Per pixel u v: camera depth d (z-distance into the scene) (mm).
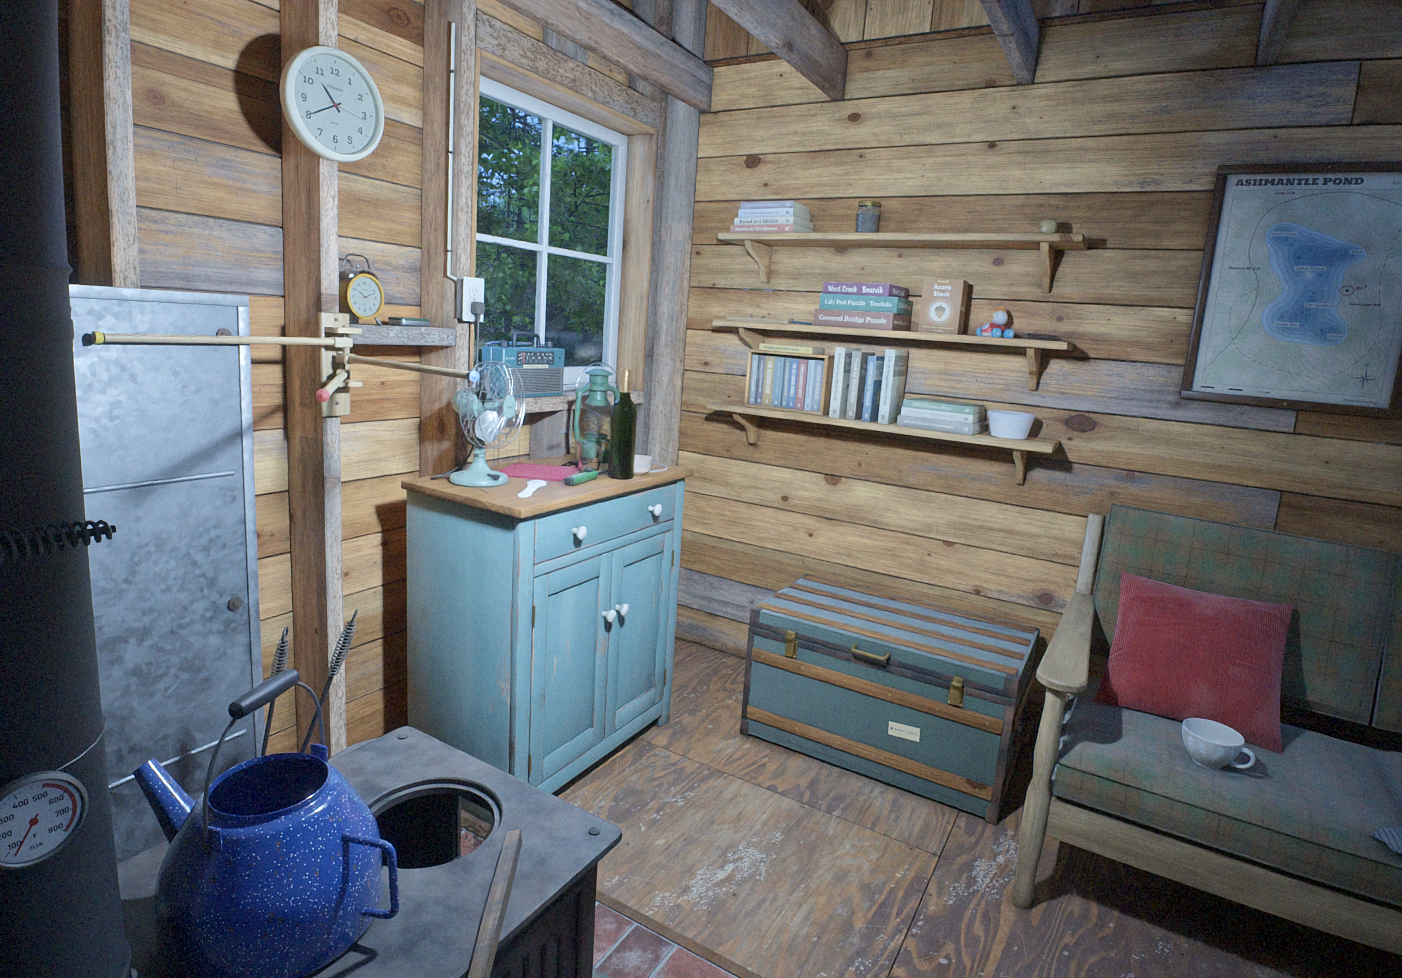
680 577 3126
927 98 2414
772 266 2757
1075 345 2283
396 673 2178
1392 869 1377
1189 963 1613
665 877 1776
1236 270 2049
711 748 2347
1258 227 2012
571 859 948
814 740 2308
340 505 1776
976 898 1774
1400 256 1870
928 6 2378
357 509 1988
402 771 1104
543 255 2409
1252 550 1974
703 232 2884
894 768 2185
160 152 1475
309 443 1746
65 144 1341
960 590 2550
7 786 526
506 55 2001
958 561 2540
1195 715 1805
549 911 927
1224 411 2110
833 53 2429
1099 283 2230
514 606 1777
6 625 521
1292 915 1477
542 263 2413
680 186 2908
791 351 2576
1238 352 2069
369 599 2061
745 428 2891
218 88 1546
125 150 1301
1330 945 1677
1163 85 2089
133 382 1343
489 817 1915
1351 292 1929
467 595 1856
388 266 1959
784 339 2767
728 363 2896
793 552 2850
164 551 1429
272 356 1732
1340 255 1931
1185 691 1816
